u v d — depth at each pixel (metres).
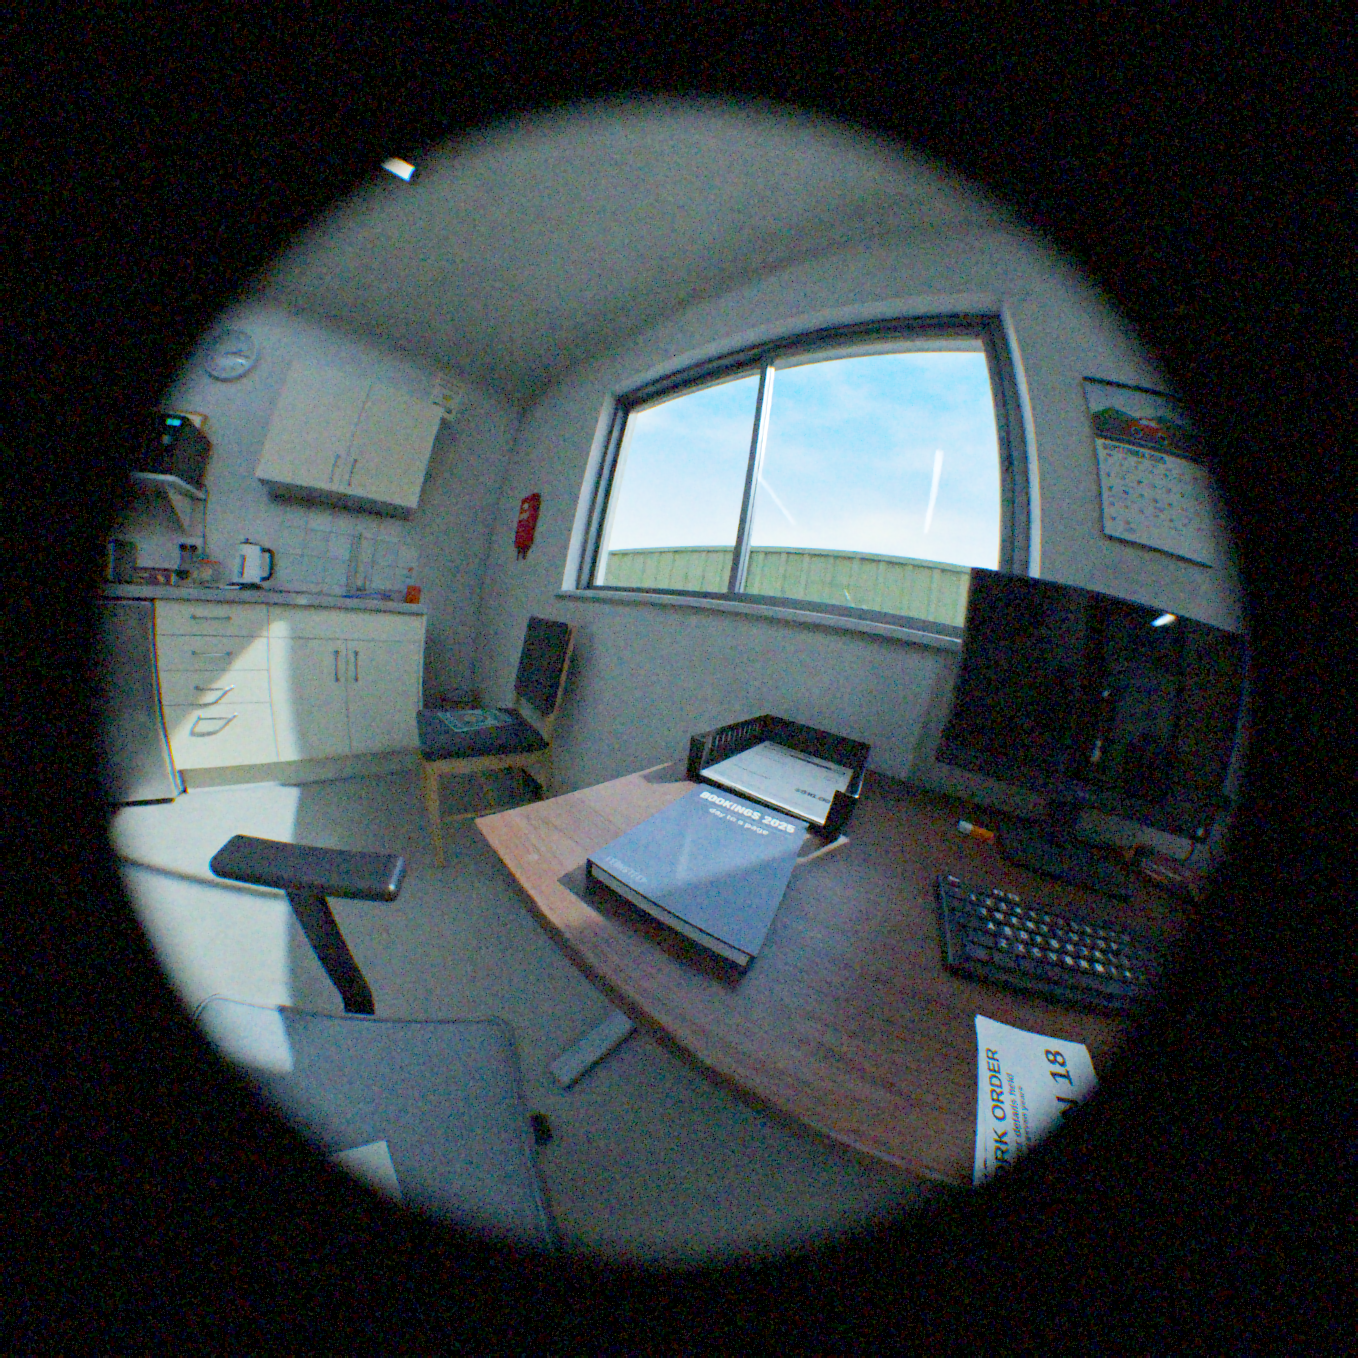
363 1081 0.108
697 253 0.700
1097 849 0.274
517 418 1.788
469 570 1.901
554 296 0.942
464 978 0.560
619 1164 0.236
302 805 0.845
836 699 0.701
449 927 0.694
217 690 0.574
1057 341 0.238
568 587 1.393
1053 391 0.292
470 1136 0.109
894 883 0.267
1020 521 0.456
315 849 0.200
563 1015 0.550
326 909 0.196
